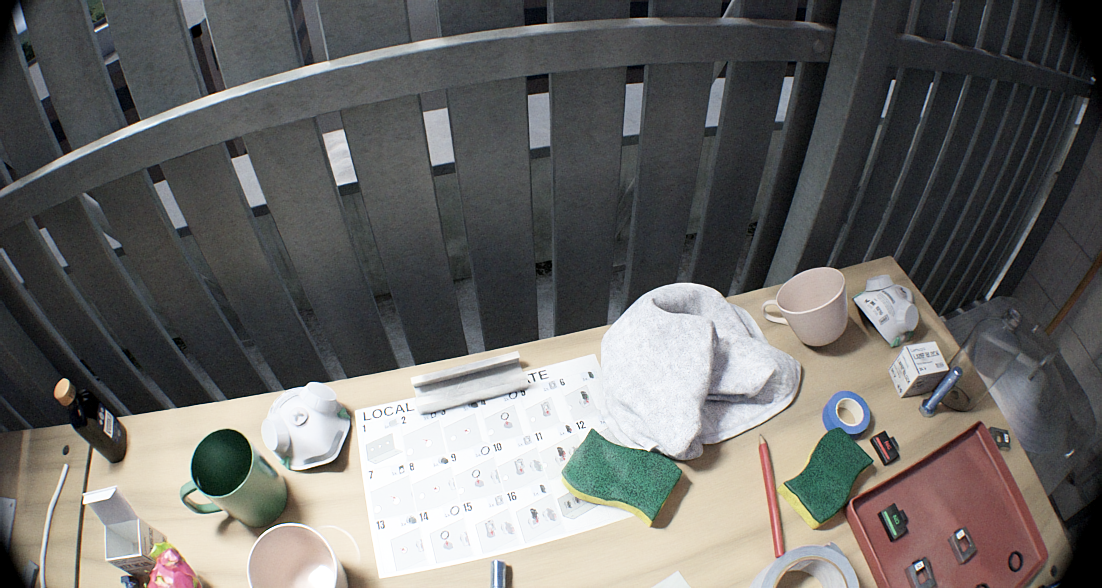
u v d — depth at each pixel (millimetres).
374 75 493
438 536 499
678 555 477
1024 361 740
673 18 544
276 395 617
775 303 659
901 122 750
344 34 478
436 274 746
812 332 604
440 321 815
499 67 523
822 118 648
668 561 474
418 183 634
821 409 582
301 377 827
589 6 524
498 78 532
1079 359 998
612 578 465
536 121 1663
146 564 409
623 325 610
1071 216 985
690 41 547
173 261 600
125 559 389
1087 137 835
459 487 538
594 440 546
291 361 794
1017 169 957
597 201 726
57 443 531
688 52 558
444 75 514
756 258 904
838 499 475
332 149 1609
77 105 405
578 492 514
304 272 680
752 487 522
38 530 426
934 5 582
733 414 583
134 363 1615
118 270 577
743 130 694
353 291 727
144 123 447
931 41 612
